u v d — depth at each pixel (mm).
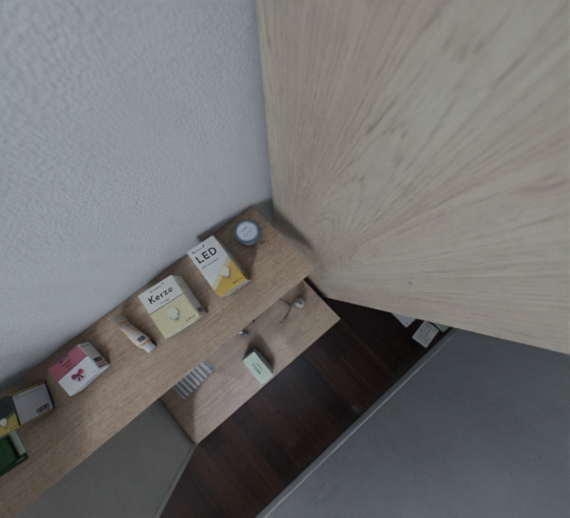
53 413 384
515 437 923
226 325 412
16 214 166
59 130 142
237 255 437
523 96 83
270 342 880
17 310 251
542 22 68
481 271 161
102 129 158
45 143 143
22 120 127
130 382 394
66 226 204
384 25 100
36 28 105
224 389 849
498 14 73
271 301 421
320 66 141
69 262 244
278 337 884
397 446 1237
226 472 1537
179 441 780
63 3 104
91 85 135
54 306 291
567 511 689
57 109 133
